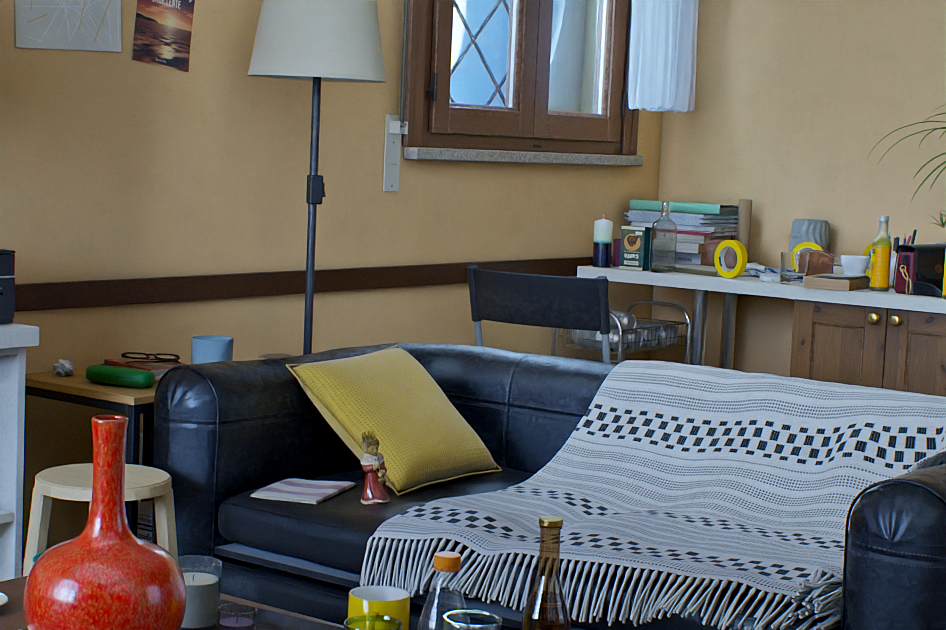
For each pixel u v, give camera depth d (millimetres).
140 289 4072
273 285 4438
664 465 3486
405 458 3486
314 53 3980
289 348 4534
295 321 4542
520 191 5309
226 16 4233
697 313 5488
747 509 3314
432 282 4973
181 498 3430
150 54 4045
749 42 5737
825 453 3344
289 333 4528
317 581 3373
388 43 4737
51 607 2080
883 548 2547
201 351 3762
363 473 3643
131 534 2158
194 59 4162
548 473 3544
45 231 3849
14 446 3313
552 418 3762
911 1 5397
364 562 3138
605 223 5393
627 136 5752
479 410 3881
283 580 3291
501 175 5221
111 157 3982
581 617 2869
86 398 3610
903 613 2534
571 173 5527
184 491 3426
